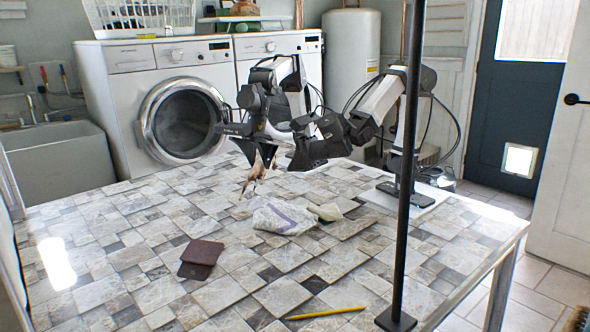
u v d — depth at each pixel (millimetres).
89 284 840
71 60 2266
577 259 2005
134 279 850
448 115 3178
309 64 2457
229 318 723
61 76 2242
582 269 1999
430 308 726
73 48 2126
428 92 1045
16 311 226
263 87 1041
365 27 3128
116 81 1708
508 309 1794
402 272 638
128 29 1884
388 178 1336
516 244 1017
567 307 1792
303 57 2407
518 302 1838
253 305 754
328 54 3312
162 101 1830
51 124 2196
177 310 750
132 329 707
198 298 781
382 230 1005
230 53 2050
